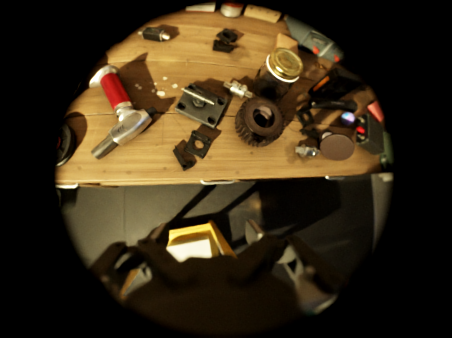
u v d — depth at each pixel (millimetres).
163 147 287
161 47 316
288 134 347
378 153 380
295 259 109
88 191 1003
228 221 1181
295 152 344
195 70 324
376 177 1603
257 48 370
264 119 317
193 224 1126
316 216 1345
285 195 1309
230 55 348
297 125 356
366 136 361
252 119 284
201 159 298
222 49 336
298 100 369
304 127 359
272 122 303
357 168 381
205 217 1151
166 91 304
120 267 93
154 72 305
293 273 98
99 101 273
